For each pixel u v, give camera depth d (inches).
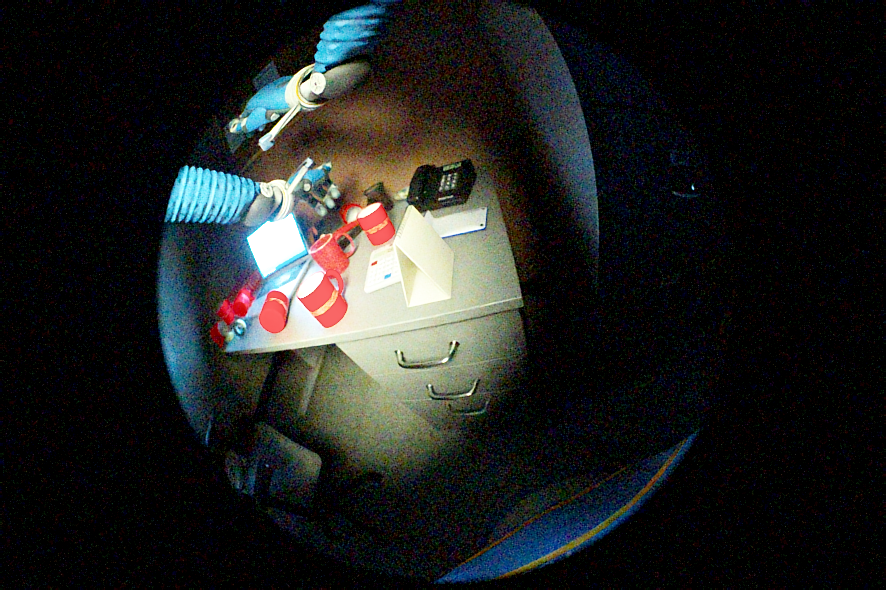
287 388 58.64
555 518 8.13
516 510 17.56
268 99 8.98
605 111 9.63
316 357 59.90
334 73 7.34
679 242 14.53
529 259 47.41
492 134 32.50
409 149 34.76
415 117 31.20
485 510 26.19
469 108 29.94
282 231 31.91
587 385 31.09
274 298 23.34
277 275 34.87
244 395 48.77
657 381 28.44
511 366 22.61
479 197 27.51
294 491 18.44
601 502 6.58
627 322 21.65
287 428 48.19
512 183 37.66
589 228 17.28
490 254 19.57
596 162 12.12
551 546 4.57
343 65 7.21
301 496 18.13
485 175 31.98
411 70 25.73
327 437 43.96
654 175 11.50
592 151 11.69
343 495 29.84
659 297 19.05
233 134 27.26
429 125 32.07
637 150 10.73
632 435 25.00
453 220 24.92
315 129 31.38
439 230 24.45
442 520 26.45
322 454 38.96
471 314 16.83
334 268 25.85
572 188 18.49
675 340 24.36
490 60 24.02
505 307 16.24
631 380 31.38
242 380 50.01
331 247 24.96
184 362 29.92
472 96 28.57
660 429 22.37
